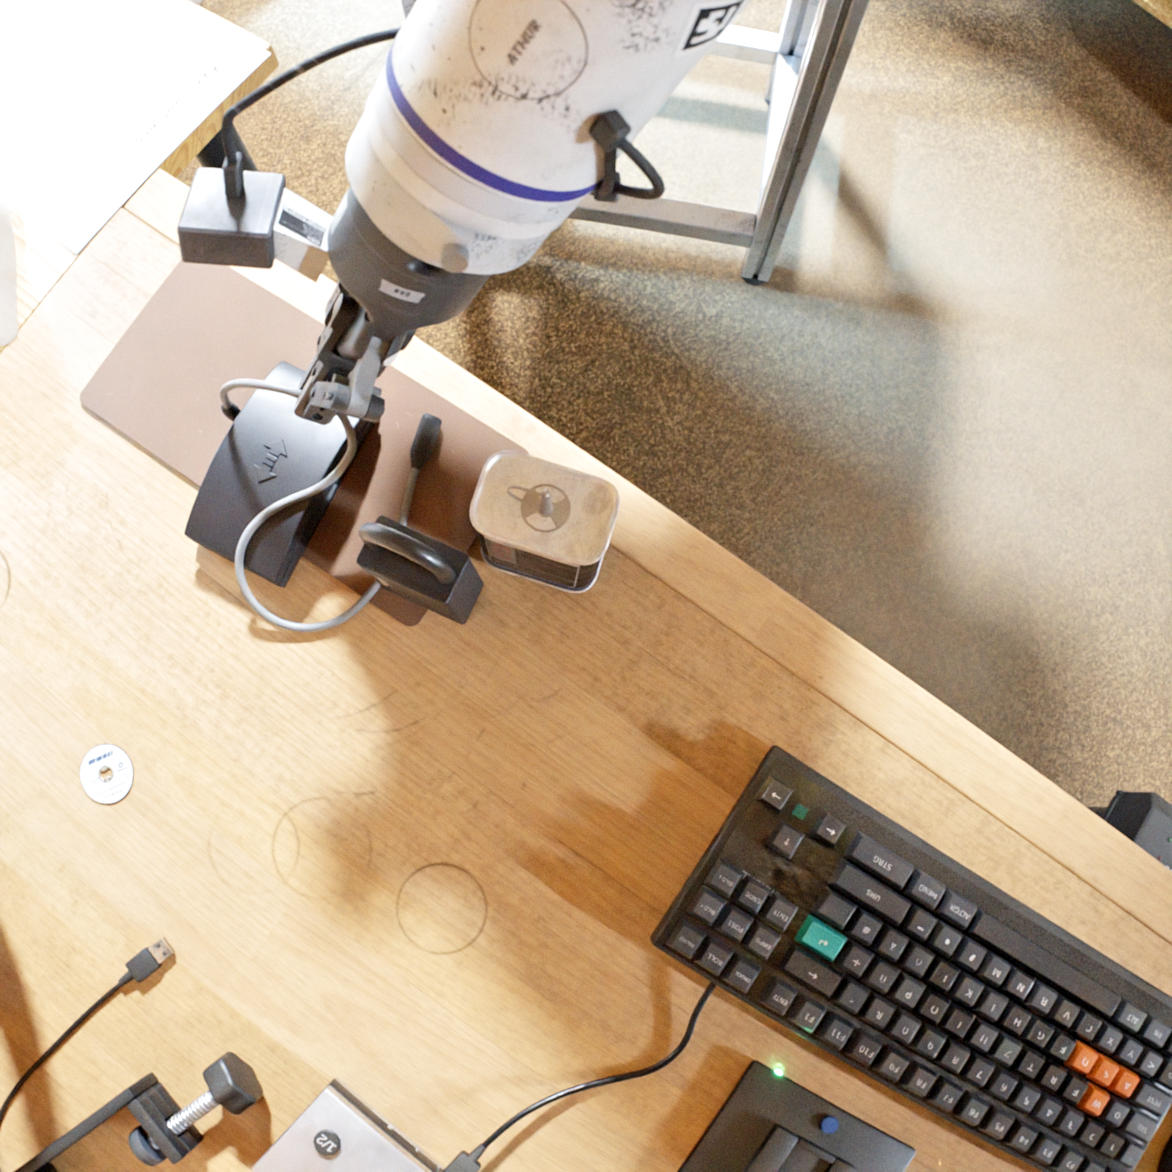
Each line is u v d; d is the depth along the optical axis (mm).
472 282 440
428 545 547
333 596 629
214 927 592
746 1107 566
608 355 1441
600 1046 582
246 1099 543
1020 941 566
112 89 696
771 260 1379
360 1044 581
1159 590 1387
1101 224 1493
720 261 1470
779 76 1376
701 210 1334
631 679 621
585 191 390
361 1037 581
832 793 597
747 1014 586
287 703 617
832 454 1418
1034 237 1486
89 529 635
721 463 1414
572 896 598
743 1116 565
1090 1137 537
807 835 589
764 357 1443
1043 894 599
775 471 1413
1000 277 1472
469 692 619
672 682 621
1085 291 1471
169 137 687
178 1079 574
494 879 599
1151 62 1560
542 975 589
